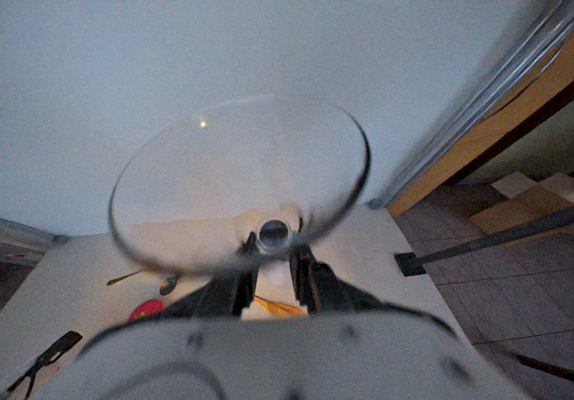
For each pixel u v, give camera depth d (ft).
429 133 0.990
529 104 1.451
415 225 4.219
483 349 2.636
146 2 0.455
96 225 1.560
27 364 0.687
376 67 0.662
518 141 3.603
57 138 0.770
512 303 2.998
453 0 0.510
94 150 0.853
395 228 1.533
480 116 0.811
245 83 0.666
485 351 2.618
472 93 0.792
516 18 0.556
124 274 1.424
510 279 3.256
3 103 0.614
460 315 2.962
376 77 0.694
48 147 0.805
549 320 2.776
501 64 0.671
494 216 3.674
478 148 2.010
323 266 0.242
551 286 3.103
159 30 0.508
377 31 0.565
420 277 1.251
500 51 0.643
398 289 1.211
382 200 1.635
